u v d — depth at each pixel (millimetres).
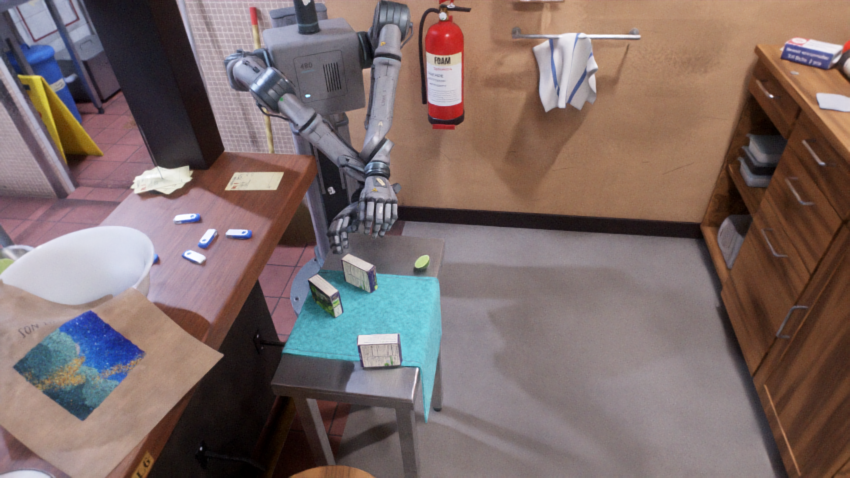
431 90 2073
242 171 1331
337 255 1396
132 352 850
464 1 1989
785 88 1683
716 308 2164
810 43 1744
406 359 1123
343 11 2082
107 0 1093
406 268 1346
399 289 1284
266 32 1571
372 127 1317
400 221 2696
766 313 1740
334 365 1125
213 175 1323
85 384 808
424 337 1167
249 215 1187
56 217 2857
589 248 2478
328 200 2072
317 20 1545
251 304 1686
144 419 799
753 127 2087
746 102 2038
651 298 2221
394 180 2563
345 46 1552
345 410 1877
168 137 1294
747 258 1901
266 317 1801
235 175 1316
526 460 1708
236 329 1600
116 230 967
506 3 1970
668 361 1976
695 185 2331
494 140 2342
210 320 949
